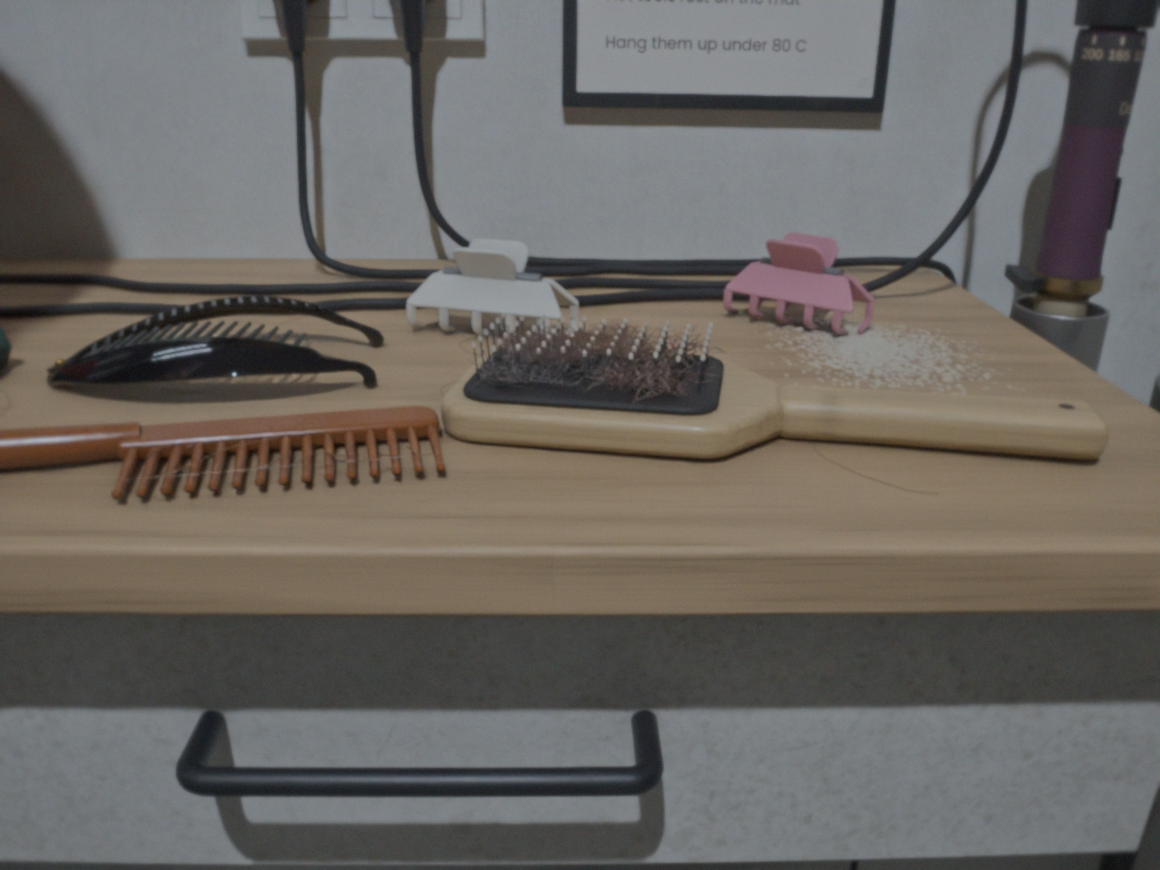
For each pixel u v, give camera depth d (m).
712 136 0.642
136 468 0.341
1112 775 0.380
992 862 0.899
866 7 0.602
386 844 0.383
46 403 0.399
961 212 0.549
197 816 0.375
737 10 0.601
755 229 0.666
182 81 0.619
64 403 0.399
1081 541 0.300
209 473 0.338
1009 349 0.489
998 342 0.500
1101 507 0.323
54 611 0.296
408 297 0.541
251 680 0.351
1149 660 0.359
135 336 0.421
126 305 0.523
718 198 0.658
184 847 0.381
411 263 0.649
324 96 0.626
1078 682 0.361
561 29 0.614
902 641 0.352
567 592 0.298
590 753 0.368
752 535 0.302
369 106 0.629
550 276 0.619
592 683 0.355
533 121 0.635
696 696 0.359
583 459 0.354
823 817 0.383
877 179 0.655
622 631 0.347
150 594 0.294
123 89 0.620
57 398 0.405
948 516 0.315
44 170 0.638
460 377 0.436
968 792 0.381
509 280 0.481
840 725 0.366
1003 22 0.619
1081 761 0.376
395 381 0.430
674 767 0.371
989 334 0.513
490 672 0.352
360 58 0.617
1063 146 0.537
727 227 0.665
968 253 0.676
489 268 0.477
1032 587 0.302
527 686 0.355
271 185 0.646
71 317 0.520
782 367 0.456
